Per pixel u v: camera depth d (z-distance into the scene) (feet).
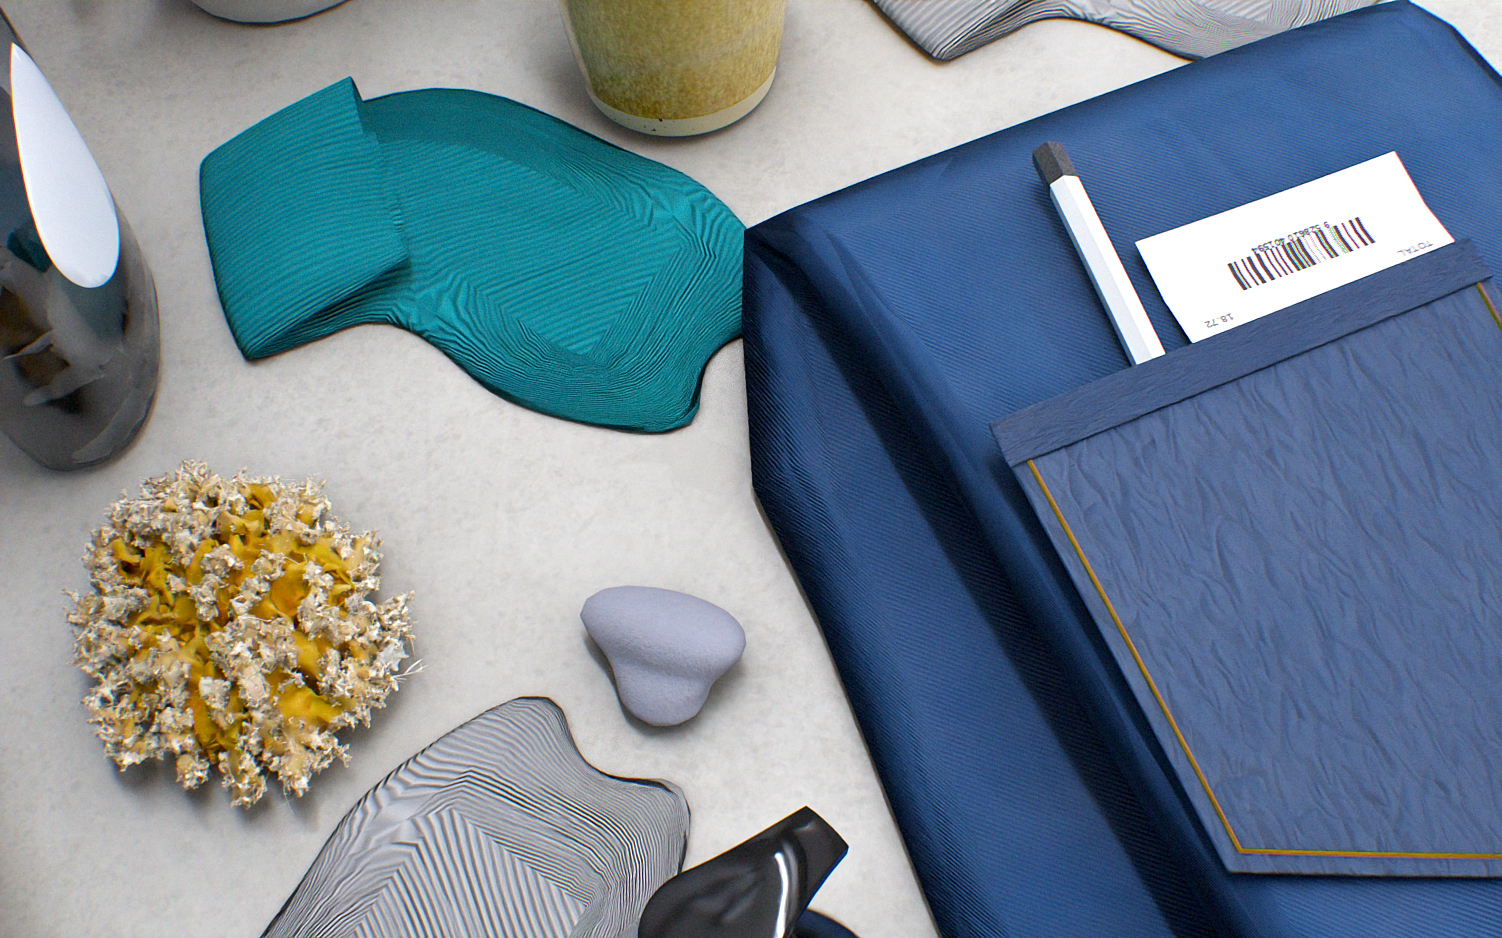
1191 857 1.283
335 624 1.535
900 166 1.802
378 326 1.790
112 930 1.509
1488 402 1.388
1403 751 1.273
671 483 1.657
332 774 1.558
